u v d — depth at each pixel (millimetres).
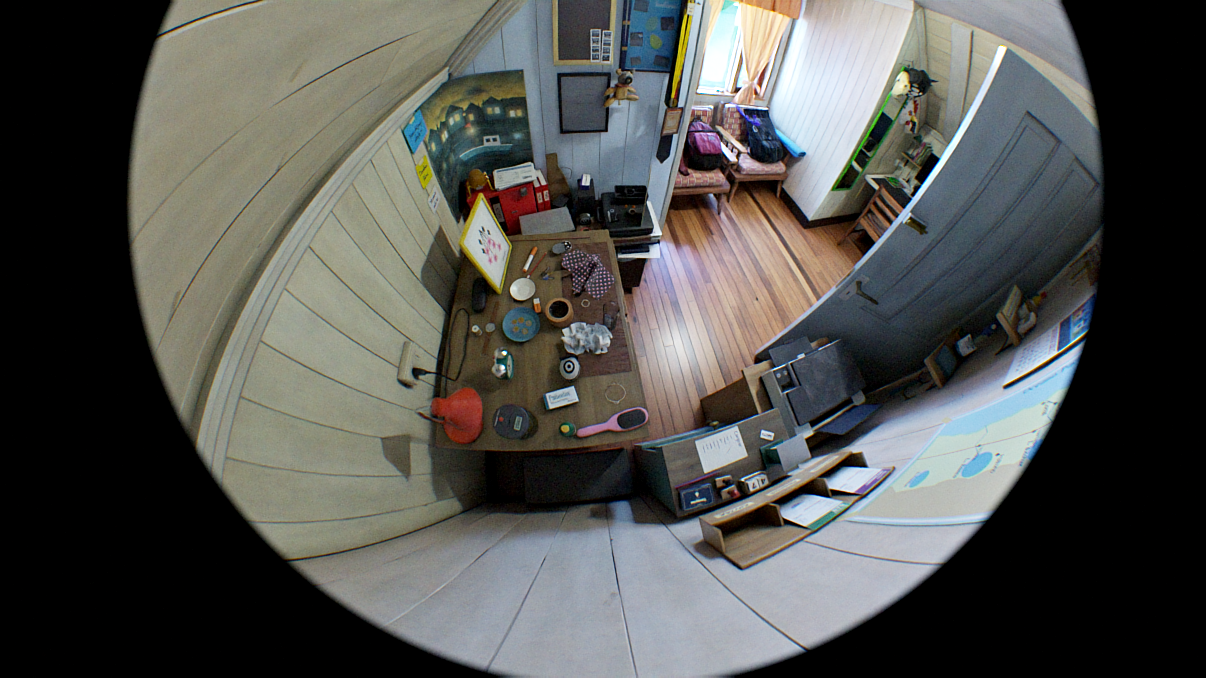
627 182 1695
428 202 933
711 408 1202
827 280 1989
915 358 779
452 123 1141
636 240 1520
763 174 2566
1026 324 224
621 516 579
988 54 671
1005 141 321
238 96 92
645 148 1546
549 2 956
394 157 709
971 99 1006
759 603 100
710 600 133
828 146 2088
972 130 394
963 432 180
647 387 1401
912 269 692
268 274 238
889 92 1464
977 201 446
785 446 511
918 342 749
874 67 1465
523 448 621
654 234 1580
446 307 987
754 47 2321
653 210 1904
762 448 583
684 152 2559
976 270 494
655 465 696
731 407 1013
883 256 755
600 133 1437
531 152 1434
